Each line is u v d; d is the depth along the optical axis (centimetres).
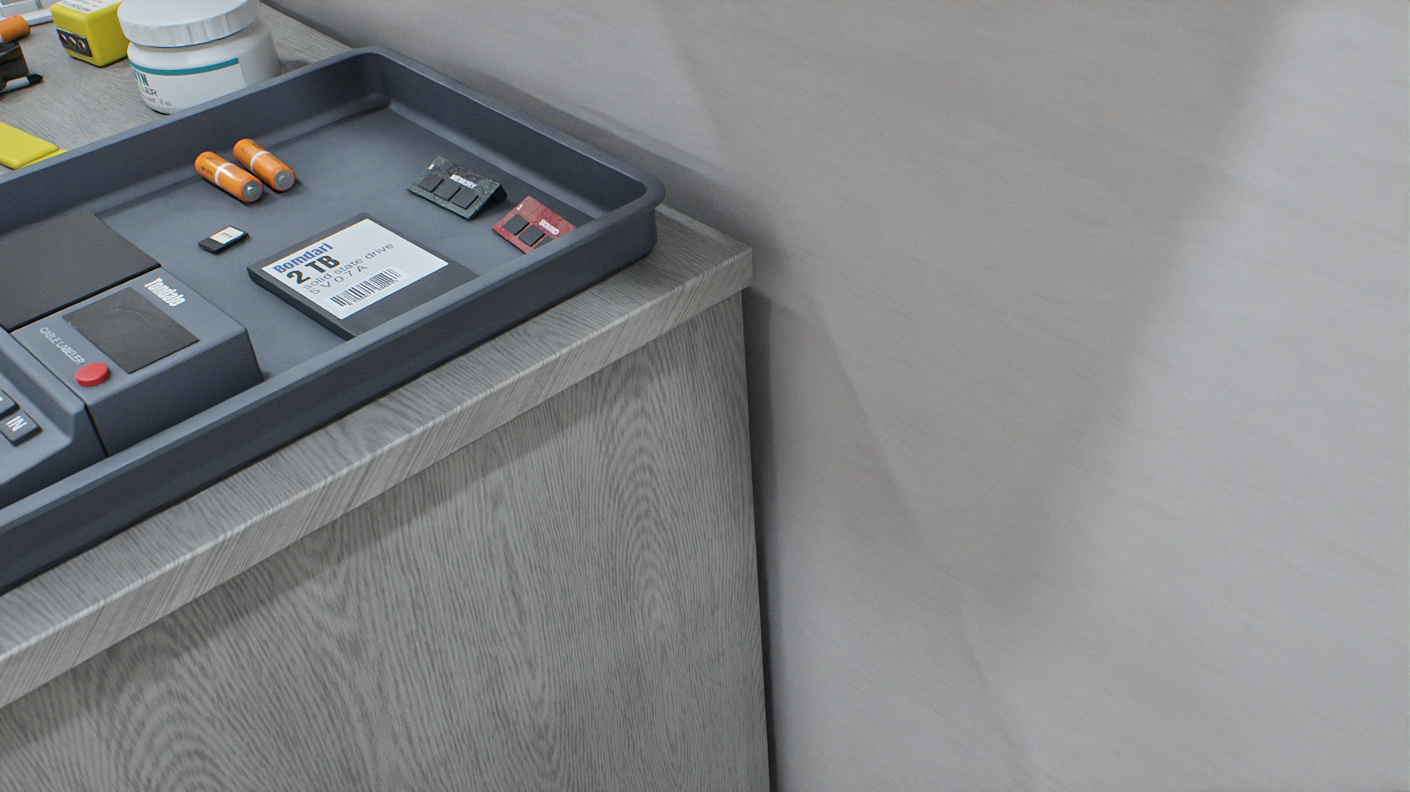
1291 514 53.0
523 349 61.8
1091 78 50.6
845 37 59.1
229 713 58.3
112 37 90.6
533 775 75.4
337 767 64.3
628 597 74.6
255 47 83.8
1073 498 61.7
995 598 69.5
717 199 71.7
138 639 53.5
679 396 70.2
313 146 79.1
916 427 67.9
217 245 69.9
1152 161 50.2
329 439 57.4
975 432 64.7
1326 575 53.1
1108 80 50.0
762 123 66.0
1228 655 59.0
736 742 89.6
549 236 67.7
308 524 55.6
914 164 59.5
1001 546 67.2
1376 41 42.2
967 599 71.4
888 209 62.1
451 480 61.5
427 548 62.3
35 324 56.0
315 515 55.6
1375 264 45.6
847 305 67.5
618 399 67.0
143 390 52.7
